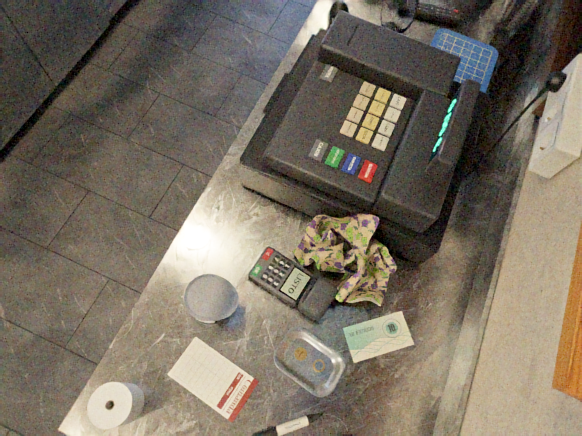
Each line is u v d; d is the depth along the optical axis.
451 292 0.880
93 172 1.916
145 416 0.749
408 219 0.778
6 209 1.819
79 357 1.622
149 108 2.070
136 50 2.194
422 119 0.814
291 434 0.757
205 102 2.109
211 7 2.347
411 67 0.861
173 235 1.835
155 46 2.214
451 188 0.855
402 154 0.780
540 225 0.751
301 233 0.903
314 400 0.781
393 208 0.766
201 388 0.766
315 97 0.856
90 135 1.986
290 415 0.768
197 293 0.771
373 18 1.156
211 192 0.922
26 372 1.589
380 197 0.755
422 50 0.880
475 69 1.114
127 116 2.041
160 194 1.902
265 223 0.905
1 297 1.682
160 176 1.936
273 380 0.788
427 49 0.882
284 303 0.843
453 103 0.728
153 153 1.977
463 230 0.937
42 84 1.905
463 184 0.981
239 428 0.754
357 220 0.826
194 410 0.759
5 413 1.535
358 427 0.770
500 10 1.206
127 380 0.768
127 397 0.686
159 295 0.830
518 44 1.162
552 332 0.586
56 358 1.615
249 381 0.776
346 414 0.776
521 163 0.922
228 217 0.903
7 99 1.767
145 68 2.156
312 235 0.855
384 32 0.891
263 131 0.870
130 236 1.818
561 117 0.755
